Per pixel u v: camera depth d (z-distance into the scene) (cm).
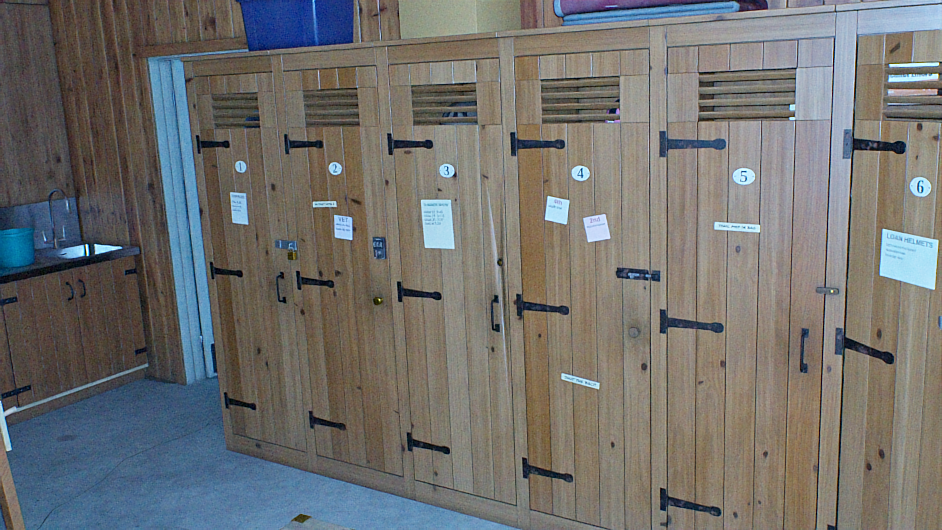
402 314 376.6
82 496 414.5
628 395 325.2
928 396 249.7
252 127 428.1
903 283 253.8
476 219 346.3
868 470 275.5
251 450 449.4
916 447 256.0
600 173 313.5
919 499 257.1
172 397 544.1
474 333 357.9
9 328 496.3
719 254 295.8
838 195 271.6
